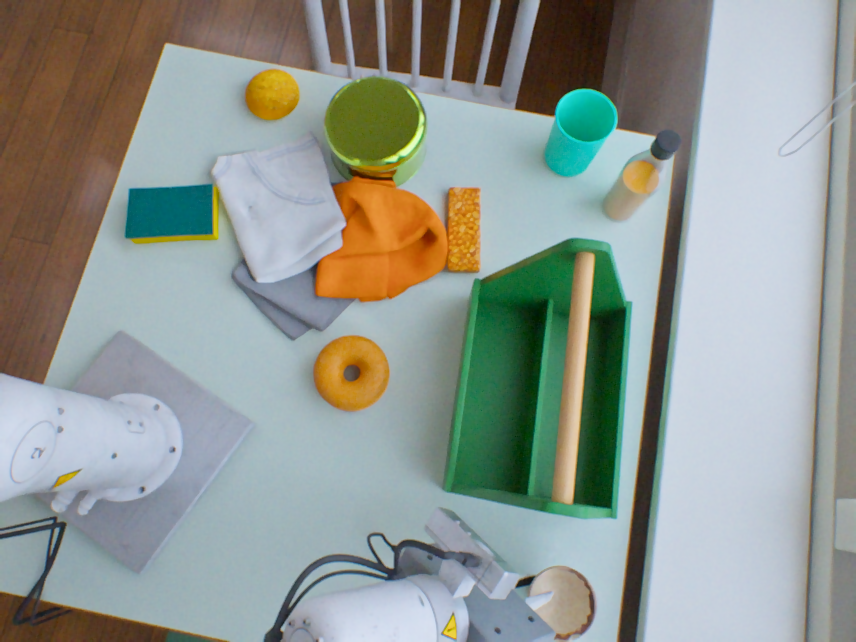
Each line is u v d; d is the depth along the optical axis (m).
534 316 0.784
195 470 0.725
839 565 0.668
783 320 0.767
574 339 0.555
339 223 0.778
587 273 0.569
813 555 0.699
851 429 0.703
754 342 0.760
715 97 0.842
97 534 0.707
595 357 0.772
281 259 0.783
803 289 0.777
